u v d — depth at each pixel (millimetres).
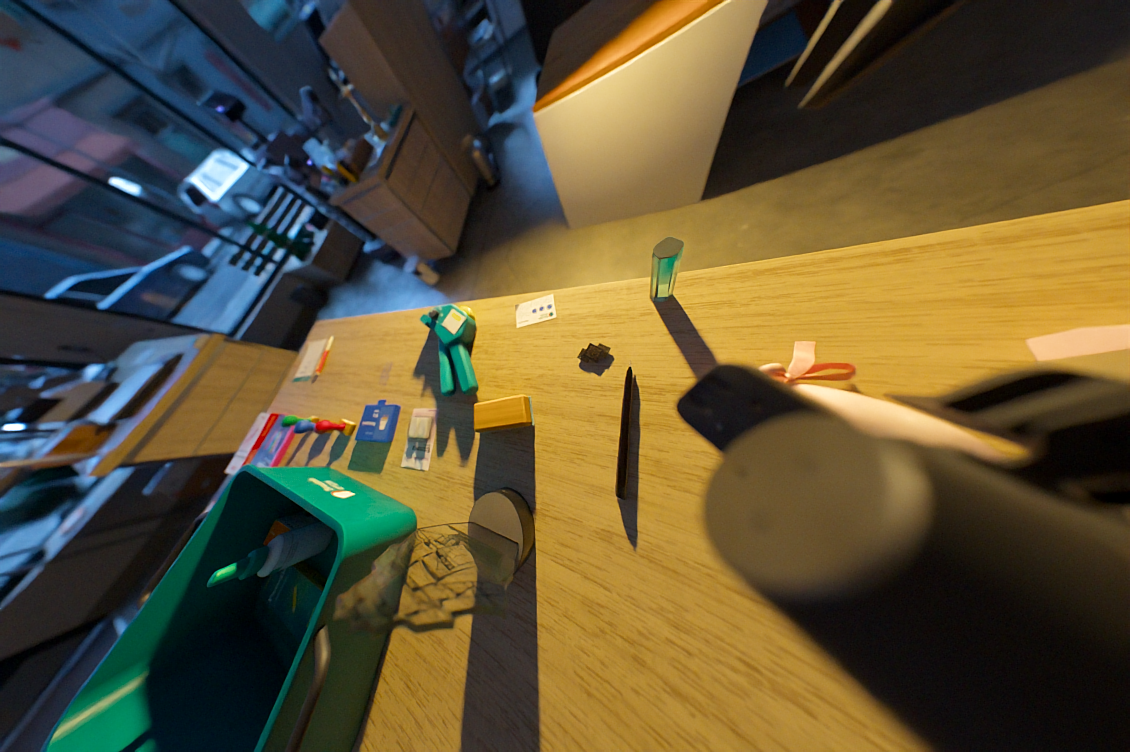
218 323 5317
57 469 2408
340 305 3102
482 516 324
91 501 2209
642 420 317
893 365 253
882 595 56
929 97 1158
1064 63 1055
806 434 85
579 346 397
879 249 291
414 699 323
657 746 235
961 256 268
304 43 3742
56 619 2253
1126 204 253
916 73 1215
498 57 3935
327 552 464
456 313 511
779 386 119
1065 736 51
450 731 298
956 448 121
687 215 1398
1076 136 967
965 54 1176
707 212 1352
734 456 105
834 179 1164
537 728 267
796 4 1486
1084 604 53
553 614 287
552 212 1942
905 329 260
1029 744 52
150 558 2488
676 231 1389
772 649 225
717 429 135
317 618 272
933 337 253
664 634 248
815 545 64
